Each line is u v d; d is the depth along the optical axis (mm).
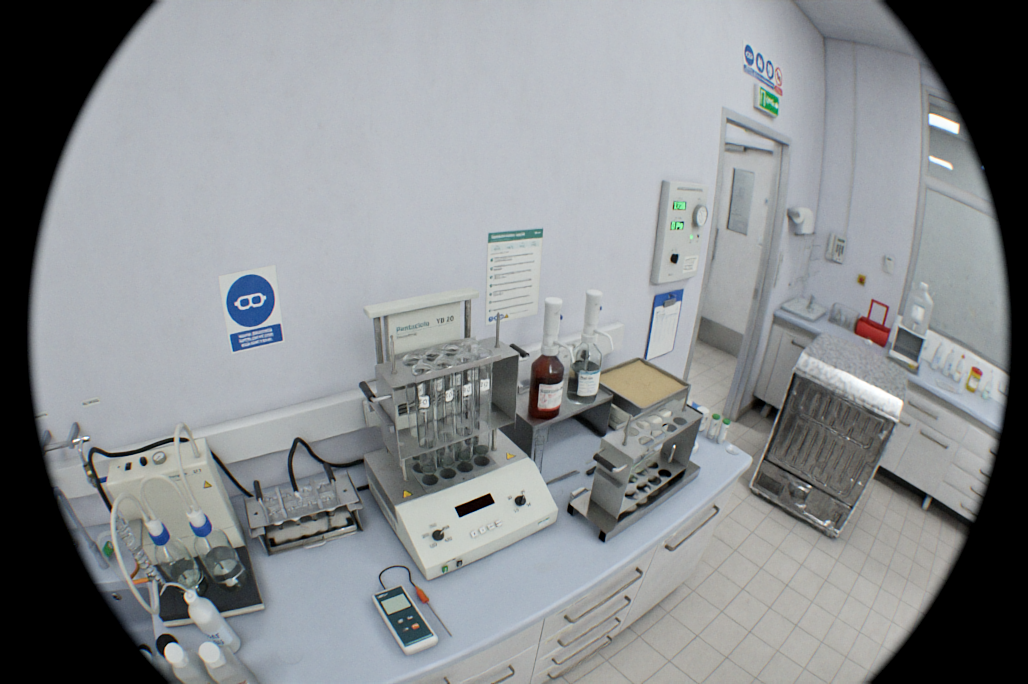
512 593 961
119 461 705
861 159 2567
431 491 1076
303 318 1107
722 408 3422
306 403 1176
